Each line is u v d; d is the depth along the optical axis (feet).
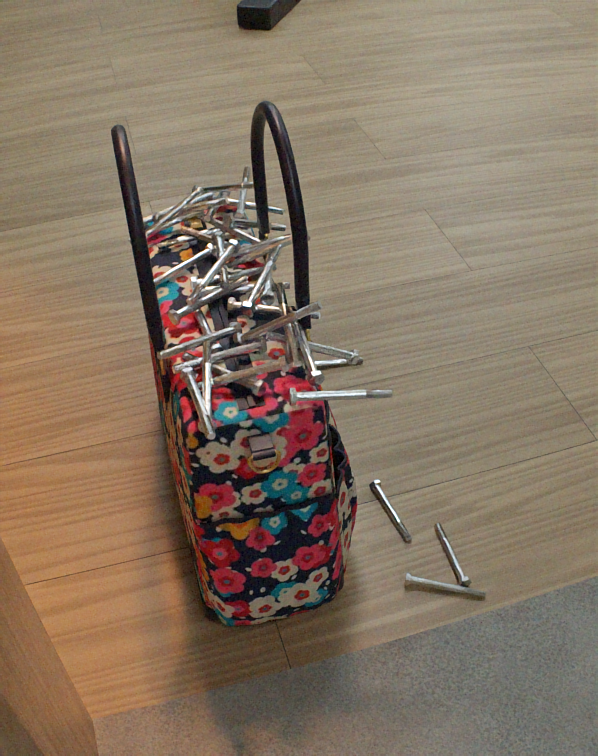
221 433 2.293
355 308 4.106
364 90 5.989
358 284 4.248
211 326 2.583
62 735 2.033
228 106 5.849
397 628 2.823
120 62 6.584
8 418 3.613
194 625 2.850
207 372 2.323
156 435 3.518
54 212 4.870
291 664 2.734
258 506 2.508
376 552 3.059
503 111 5.703
